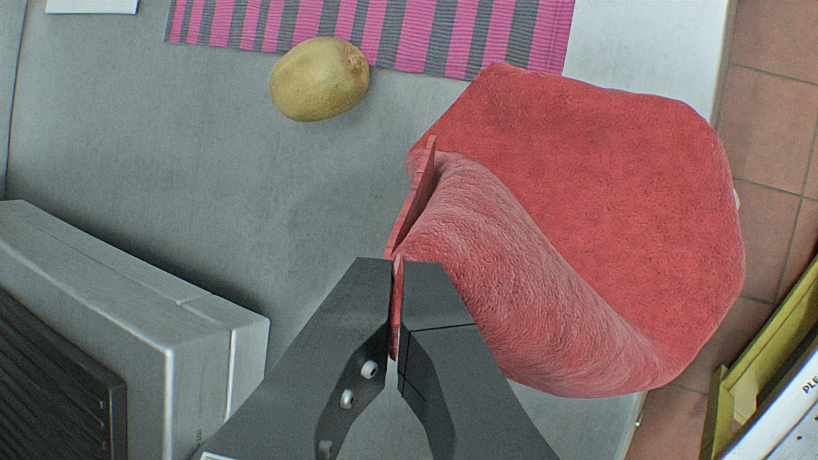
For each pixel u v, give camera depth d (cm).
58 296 35.1
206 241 41.7
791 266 98.8
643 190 27.8
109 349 32.7
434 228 17.9
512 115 29.7
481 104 30.7
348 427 14.2
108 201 47.1
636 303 27.7
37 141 52.6
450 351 13.1
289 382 12.2
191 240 42.5
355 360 13.2
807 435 57.9
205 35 39.9
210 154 40.9
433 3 31.9
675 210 27.2
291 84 31.2
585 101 27.4
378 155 34.6
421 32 32.3
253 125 38.8
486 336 19.0
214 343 32.9
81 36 47.9
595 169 28.7
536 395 31.4
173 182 42.9
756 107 99.5
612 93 26.9
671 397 111.1
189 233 42.5
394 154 34.1
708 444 74.1
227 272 41.0
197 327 33.4
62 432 34.2
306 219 37.4
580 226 29.3
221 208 40.8
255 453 10.8
